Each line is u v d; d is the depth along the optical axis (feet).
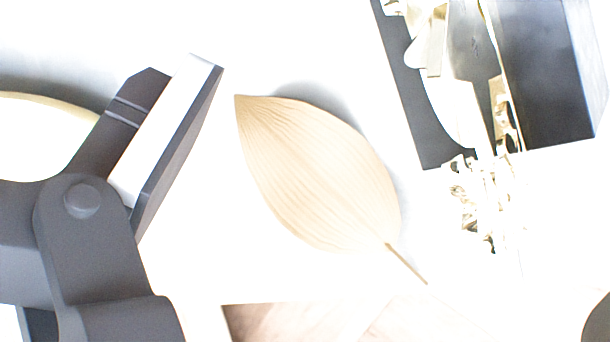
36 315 0.477
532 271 1.188
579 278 1.173
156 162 0.487
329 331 4.987
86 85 1.260
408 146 1.166
